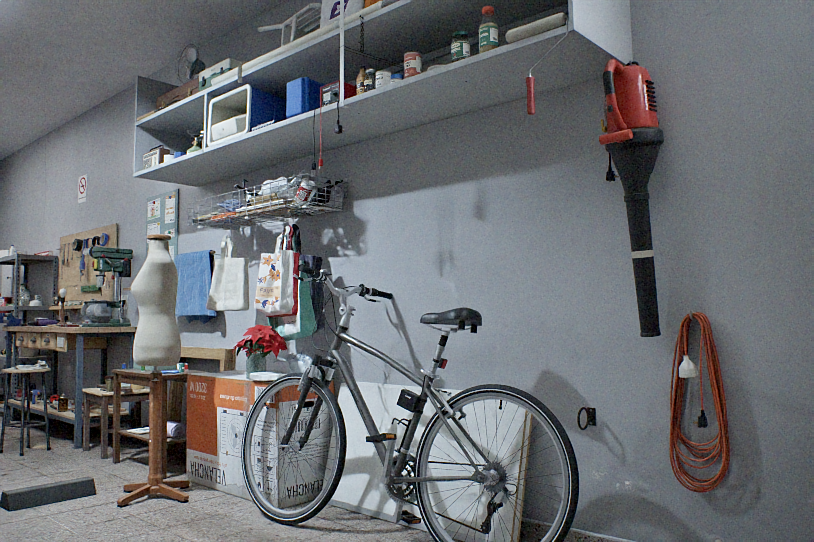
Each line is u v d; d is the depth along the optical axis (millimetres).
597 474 2559
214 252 4365
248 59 4358
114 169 5699
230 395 3558
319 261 3557
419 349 3215
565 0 2701
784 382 2131
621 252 2541
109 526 2960
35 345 5475
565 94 2739
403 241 3323
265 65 3384
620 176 2383
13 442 5010
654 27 2490
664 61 2458
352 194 3597
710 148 2330
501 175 2939
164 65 5136
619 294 2538
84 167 6164
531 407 2415
